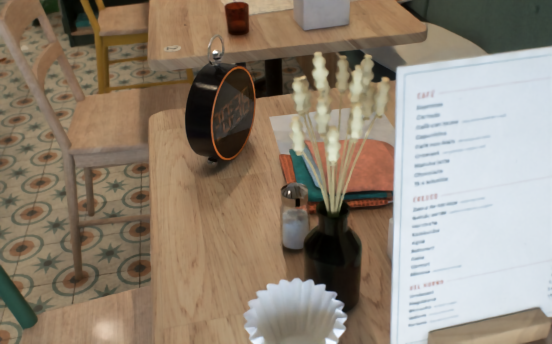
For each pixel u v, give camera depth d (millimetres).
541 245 569
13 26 1455
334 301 576
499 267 568
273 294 603
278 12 1552
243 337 614
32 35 3733
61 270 1818
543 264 580
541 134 514
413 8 2321
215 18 1528
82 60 3330
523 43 1624
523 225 553
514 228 552
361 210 796
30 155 2433
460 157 504
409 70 459
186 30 1456
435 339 572
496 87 484
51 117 1497
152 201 832
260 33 1417
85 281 1772
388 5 1570
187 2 1661
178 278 694
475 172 515
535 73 487
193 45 1363
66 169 1583
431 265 547
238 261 716
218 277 693
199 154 889
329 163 510
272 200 823
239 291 672
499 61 474
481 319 592
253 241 748
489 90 483
